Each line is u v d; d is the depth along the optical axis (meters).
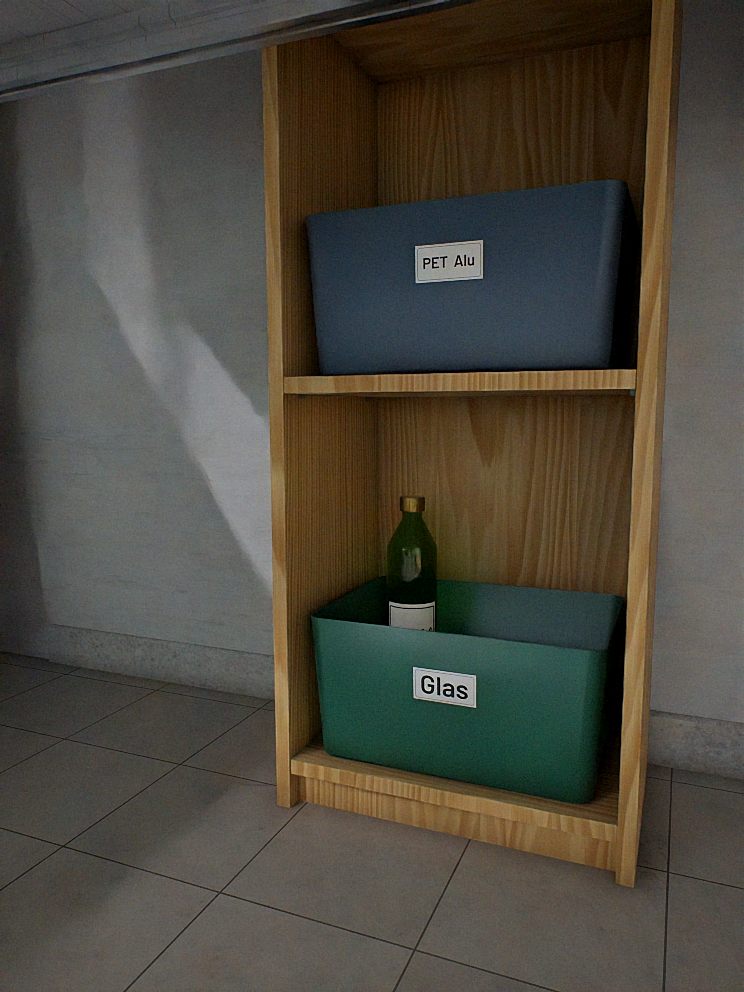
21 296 1.312
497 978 0.605
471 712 0.782
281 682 0.849
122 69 0.741
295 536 0.846
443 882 0.728
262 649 1.202
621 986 0.596
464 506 1.024
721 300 0.887
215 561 1.217
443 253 0.733
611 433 0.938
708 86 0.866
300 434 0.845
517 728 0.765
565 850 0.762
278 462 0.816
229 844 0.793
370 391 0.766
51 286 1.282
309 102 0.828
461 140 0.967
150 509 1.256
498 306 0.722
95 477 1.295
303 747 0.889
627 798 0.711
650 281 0.650
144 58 0.716
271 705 1.168
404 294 0.757
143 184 1.185
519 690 0.757
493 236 0.712
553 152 0.925
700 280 0.893
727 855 0.772
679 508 0.932
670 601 0.950
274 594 0.838
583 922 0.671
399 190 1.007
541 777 0.764
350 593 0.950
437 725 0.800
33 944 0.645
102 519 1.300
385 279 0.762
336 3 0.626
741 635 0.922
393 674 0.810
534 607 0.978
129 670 1.301
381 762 0.836
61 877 0.737
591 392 0.790
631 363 0.919
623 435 0.933
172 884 0.726
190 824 0.832
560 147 0.922
